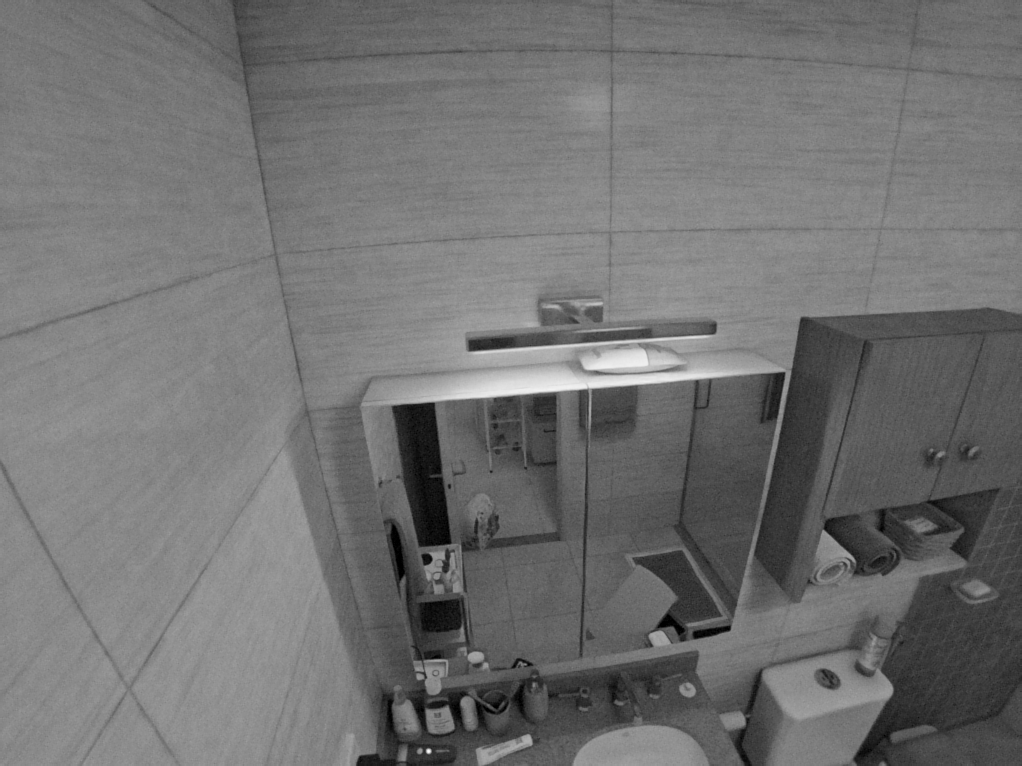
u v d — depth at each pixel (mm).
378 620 1138
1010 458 940
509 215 822
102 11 379
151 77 453
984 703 1780
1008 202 920
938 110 829
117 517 376
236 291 641
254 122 714
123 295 406
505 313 888
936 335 814
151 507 423
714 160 824
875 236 915
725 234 879
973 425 886
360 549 1050
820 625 1376
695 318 754
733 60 761
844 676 1337
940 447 896
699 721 1200
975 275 979
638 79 758
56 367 326
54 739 284
